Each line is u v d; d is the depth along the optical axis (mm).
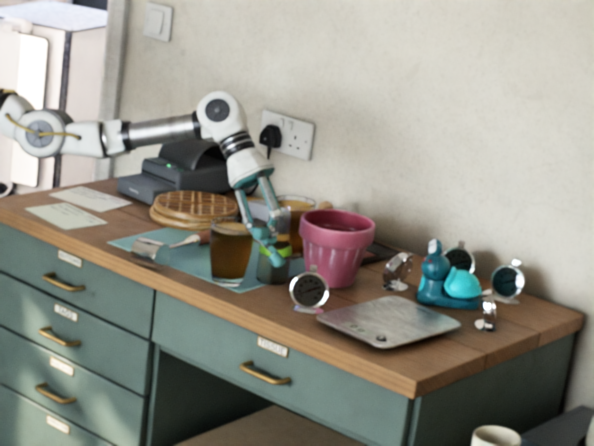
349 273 2738
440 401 2455
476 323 2646
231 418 3037
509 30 2801
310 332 2511
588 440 2543
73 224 2920
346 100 3087
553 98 2763
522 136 2822
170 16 3369
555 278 2825
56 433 3013
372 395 2443
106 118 3551
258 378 2608
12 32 5088
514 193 2855
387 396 2422
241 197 2639
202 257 2825
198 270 2749
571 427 2695
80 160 5385
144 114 3488
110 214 3019
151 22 3402
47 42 5050
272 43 3193
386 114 3025
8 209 2970
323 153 3151
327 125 3131
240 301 2617
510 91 2823
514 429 2706
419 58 2949
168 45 3400
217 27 3291
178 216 2964
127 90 3513
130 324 2806
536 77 2780
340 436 2983
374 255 2921
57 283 2872
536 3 2753
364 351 2455
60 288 2925
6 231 3010
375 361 2418
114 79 3510
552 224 2810
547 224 2817
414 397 2364
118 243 2845
